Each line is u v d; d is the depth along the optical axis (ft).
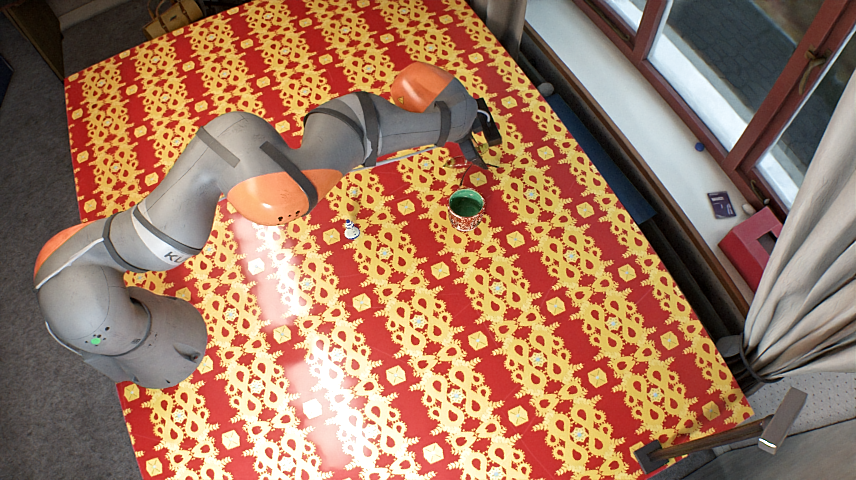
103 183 5.181
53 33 9.747
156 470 3.970
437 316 4.400
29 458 6.803
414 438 3.998
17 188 8.877
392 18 5.872
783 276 3.579
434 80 3.674
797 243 3.494
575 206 4.743
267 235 4.807
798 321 3.797
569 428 3.948
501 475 3.836
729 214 5.225
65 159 9.058
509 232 4.676
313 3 6.072
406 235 4.724
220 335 4.435
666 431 3.869
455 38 5.682
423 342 4.315
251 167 3.022
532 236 4.646
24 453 6.836
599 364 4.141
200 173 3.119
